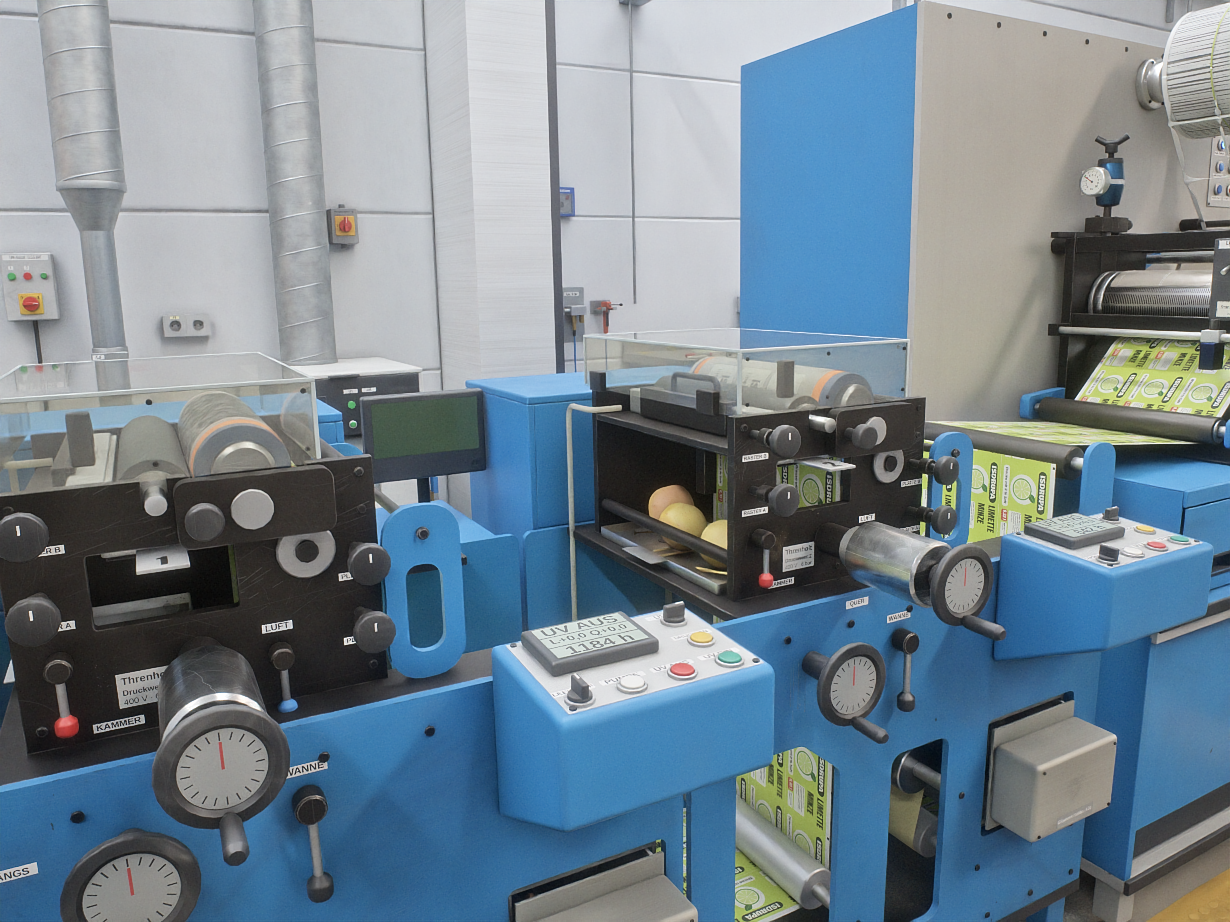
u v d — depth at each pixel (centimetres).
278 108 306.6
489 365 330.4
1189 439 176.8
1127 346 207.3
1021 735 144.0
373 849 94.3
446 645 99.6
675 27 397.9
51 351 304.6
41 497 80.6
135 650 86.3
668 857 113.6
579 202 389.1
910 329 196.5
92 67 273.2
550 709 84.0
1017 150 202.8
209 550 125.2
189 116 313.6
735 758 91.8
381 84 342.7
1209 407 181.7
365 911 94.9
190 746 66.8
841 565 128.9
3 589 80.2
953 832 140.6
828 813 142.1
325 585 94.2
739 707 91.0
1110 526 132.3
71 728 81.9
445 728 96.1
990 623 102.6
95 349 290.4
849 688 112.5
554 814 84.7
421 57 348.2
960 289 200.7
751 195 241.0
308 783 89.8
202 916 86.7
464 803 98.6
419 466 167.3
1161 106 222.4
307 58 308.7
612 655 92.3
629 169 397.9
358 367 310.9
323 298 323.5
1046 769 134.7
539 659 92.0
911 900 176.8
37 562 81.2
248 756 68.9
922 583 108.4
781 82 225.3
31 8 286.7
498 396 166.7
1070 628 125.0
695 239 419.5
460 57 315.3
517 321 333.0
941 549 109.1
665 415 139.9
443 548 97.7
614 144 392.7
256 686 78.3
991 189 200.6
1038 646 130.0
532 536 156.4
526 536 155.9
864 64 199.9
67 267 303.1
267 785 69.7
